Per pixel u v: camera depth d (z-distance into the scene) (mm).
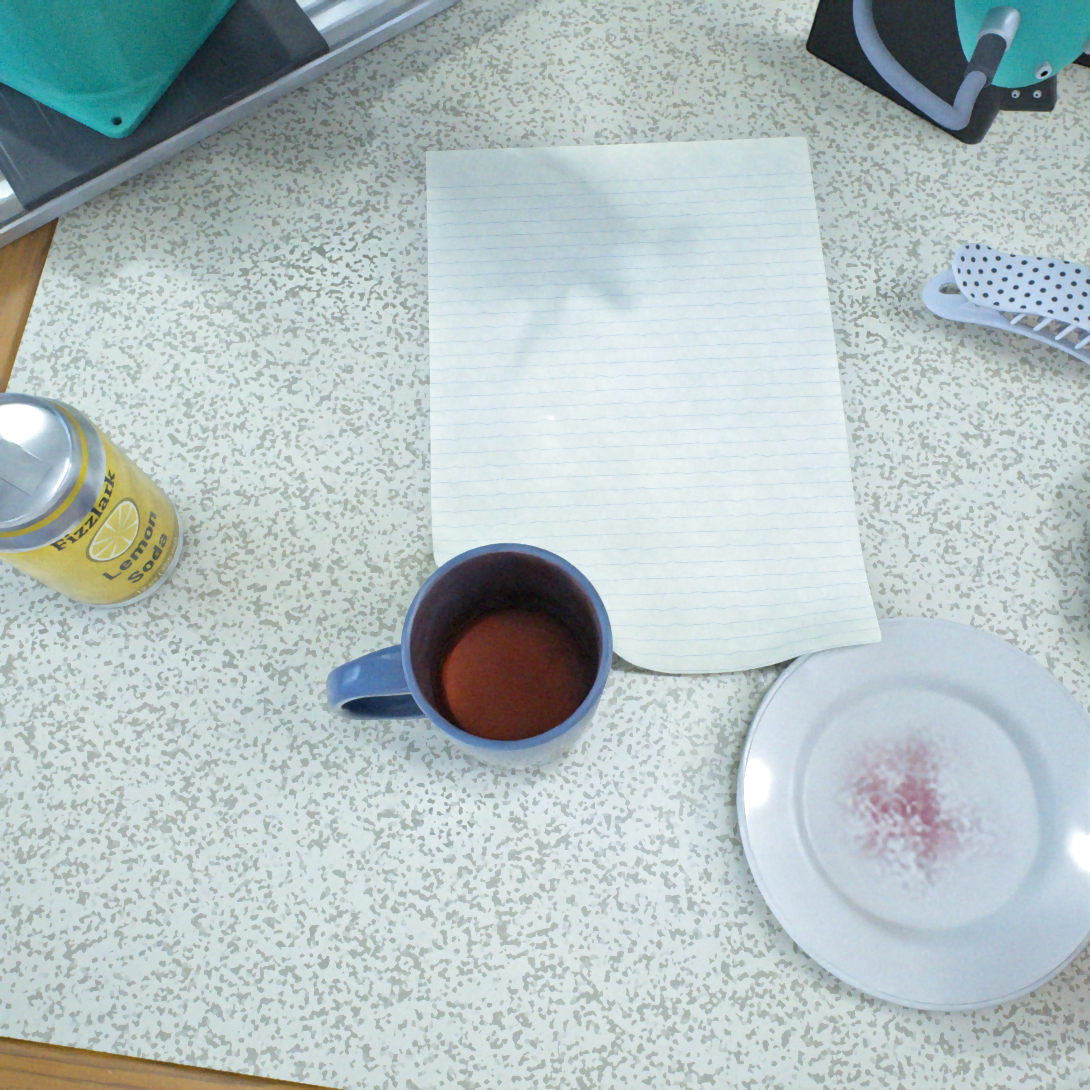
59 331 560
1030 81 377
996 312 537
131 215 580
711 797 492
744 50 609
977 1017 465
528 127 595
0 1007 468
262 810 491
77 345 558
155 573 495
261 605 518
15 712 504
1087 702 504
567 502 532
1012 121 595
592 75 604
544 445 541
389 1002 468
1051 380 550
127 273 570
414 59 608
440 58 608
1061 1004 467
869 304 563
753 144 590
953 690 496
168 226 578
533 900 479
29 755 498
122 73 542
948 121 344
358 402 548
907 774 488
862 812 484
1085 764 478
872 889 474
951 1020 465
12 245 574
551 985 469
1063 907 462
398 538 528
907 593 519
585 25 614
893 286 566
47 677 509
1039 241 573
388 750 498
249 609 518
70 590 471
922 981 453
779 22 614
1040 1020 465
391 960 473
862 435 542
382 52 609
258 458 540
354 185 584
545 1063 461
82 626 516
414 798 492
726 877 482
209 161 589
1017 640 512
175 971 472
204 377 552
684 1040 463
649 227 576
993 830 481
